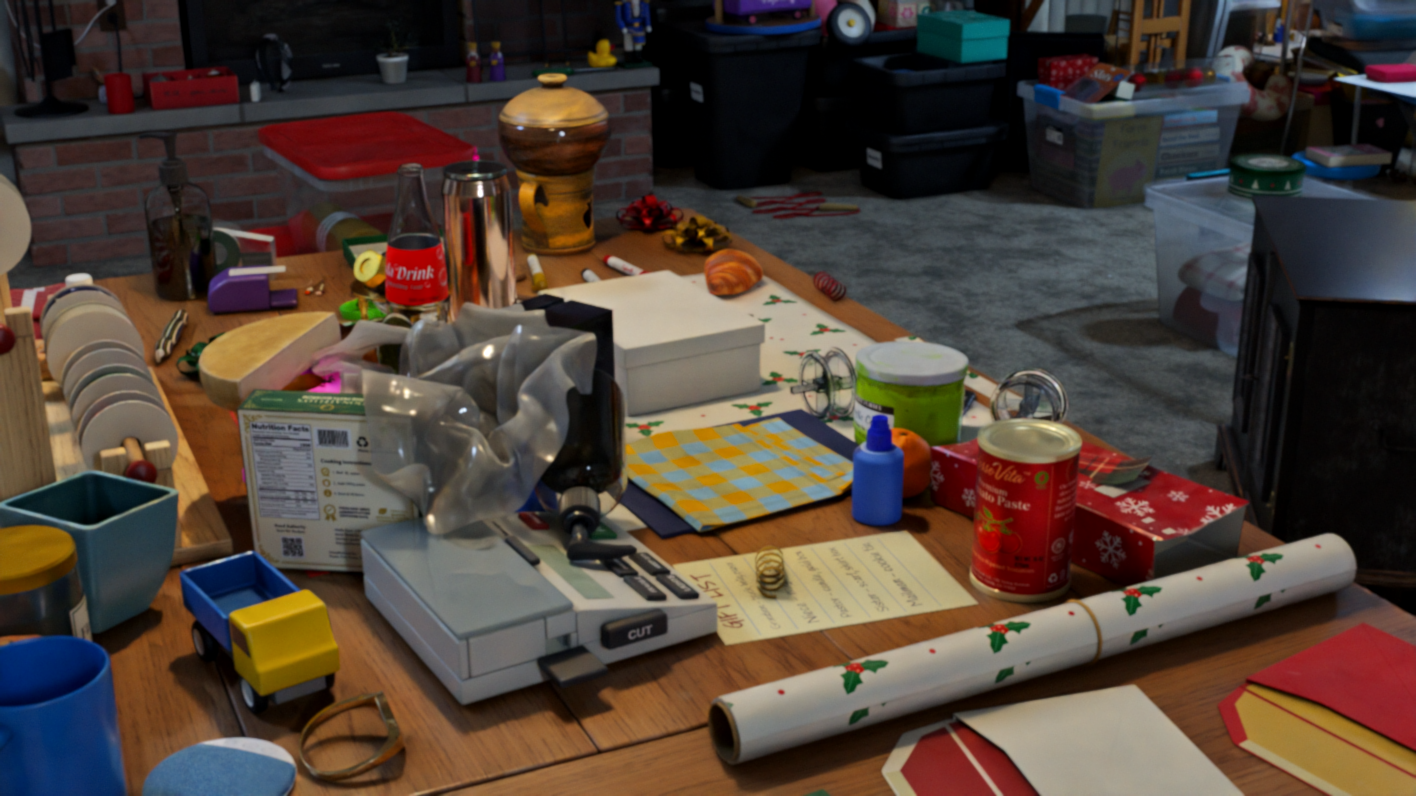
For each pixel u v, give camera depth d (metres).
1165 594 1.154
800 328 1.795
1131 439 3.487
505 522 1.248
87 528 1.130
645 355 1.545
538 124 1.973
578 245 2.053
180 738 1.064
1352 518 2.728
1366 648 1.153
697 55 5.284
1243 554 1.296
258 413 1.227
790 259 4.693
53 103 4.616
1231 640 1.174
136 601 1.196
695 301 1.660
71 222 4.647
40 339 1.756
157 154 4.683
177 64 4.877
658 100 5.550
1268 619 1.202
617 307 1.644
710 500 1.372
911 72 5.126
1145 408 3.645
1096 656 1.128
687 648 1.167
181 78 4.797
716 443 1.483
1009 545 1.213
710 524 1.329
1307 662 1.136
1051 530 1.208
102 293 1.537
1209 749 1.049
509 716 1.086
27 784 0.935
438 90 4.933
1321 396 2.666
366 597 1.238
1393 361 2.627
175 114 4.648
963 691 1.085
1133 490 1.285
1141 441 3.477
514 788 1.012
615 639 1.121
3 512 1.160
